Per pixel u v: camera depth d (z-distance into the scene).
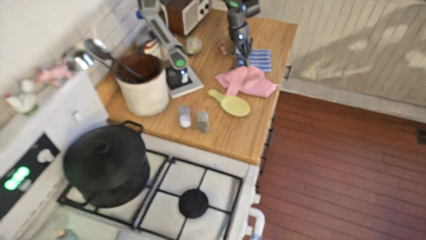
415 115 2.289
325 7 1.909
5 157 0.730
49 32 0.264
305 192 1.914
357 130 2.238
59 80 0.869
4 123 0.783
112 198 0.834
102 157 0.822
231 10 1.016
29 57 0.251
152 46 1.139
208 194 0.948
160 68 1.075
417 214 1.846
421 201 1.898
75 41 0.941
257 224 1.062
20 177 0.779
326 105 2.394
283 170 2.011
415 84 2.115
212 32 1.452
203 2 1.457
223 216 0.909
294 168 2.023
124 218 0.903
